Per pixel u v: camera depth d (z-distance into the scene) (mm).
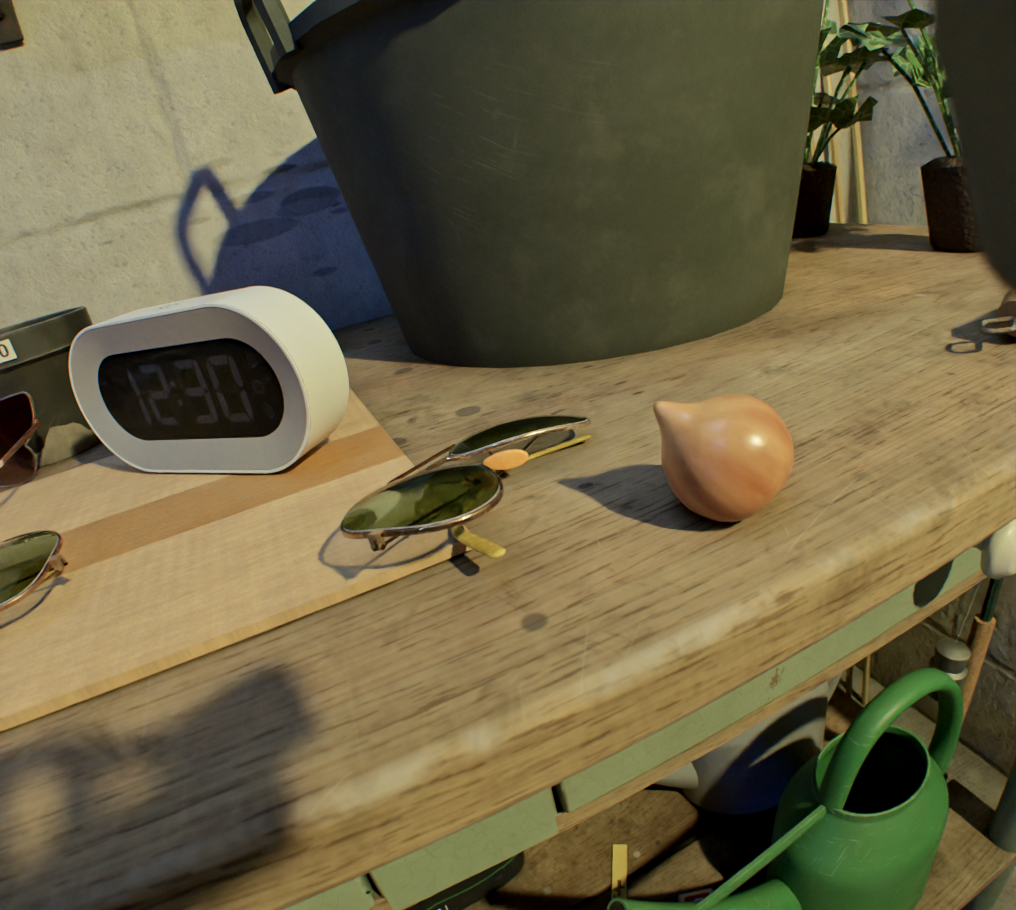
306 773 129
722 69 281
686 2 260
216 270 558
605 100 279
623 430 263
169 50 483
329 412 265
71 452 384
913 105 693
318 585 187
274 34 306
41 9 436
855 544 166
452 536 200
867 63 540
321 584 187
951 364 264
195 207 534
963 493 178
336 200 578
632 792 263
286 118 538
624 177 300
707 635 149
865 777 676
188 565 213
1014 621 777
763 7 276
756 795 715
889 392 249
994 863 605
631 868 703
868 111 529
